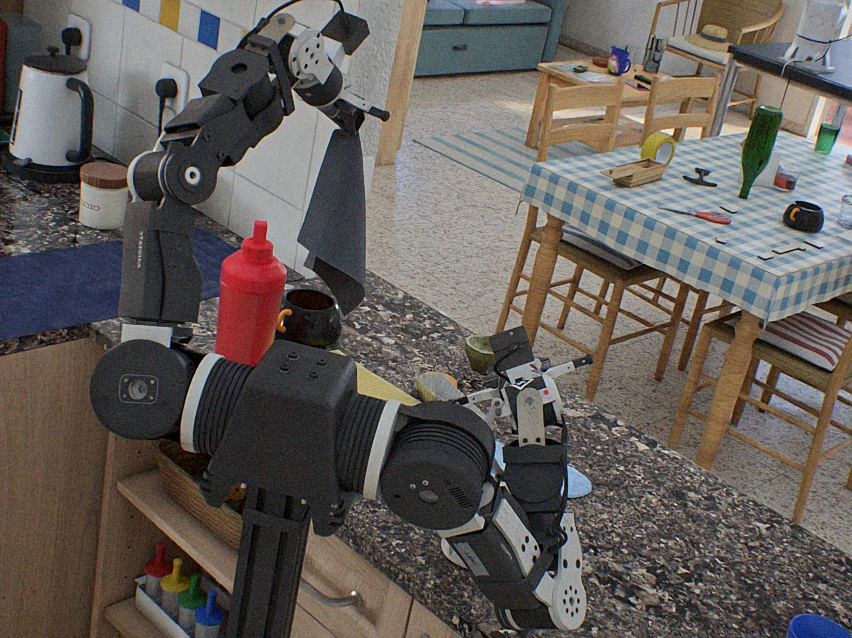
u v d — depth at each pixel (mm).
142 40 2515
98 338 1942
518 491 1362
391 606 1589
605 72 6512
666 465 1879
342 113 1510
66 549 2150
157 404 1255
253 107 1356
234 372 1269
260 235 1704
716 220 3529
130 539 2165
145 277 1270
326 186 1609
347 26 1467
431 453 1217
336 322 2012
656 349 4544
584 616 1363
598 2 8809
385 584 1590
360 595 1632
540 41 8011
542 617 1342
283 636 1383
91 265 2159
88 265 2156
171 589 2124
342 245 1612
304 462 1240
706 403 4221
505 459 1368
